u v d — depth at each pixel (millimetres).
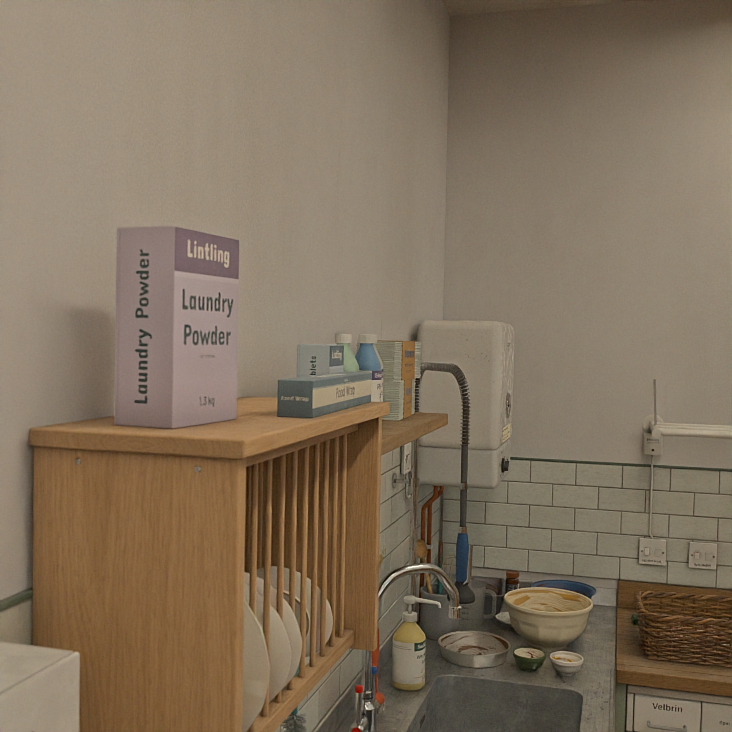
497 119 3182
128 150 1170
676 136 3021
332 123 1975
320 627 1337
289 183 1733
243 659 999
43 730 807
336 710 2074
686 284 3025
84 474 963
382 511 2456
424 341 2714
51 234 1018
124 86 1156
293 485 1198
